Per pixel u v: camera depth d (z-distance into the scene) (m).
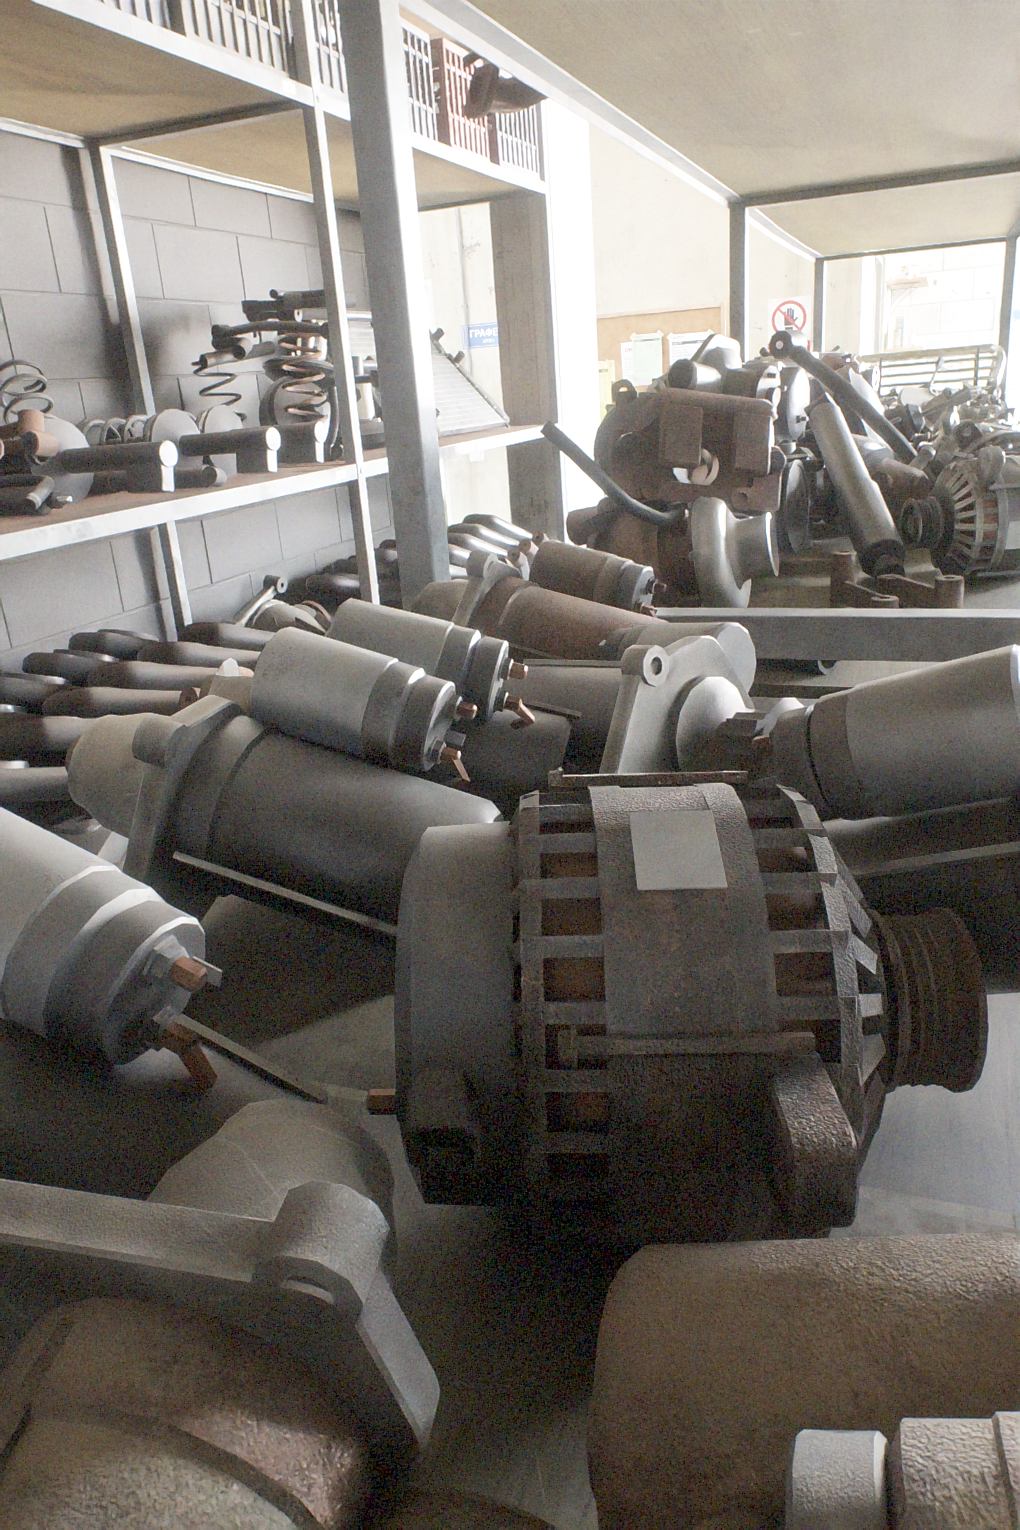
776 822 0.321
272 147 2.840
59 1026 0.291
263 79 2.239
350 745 0.515
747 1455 0.194
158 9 2.034
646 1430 0.202
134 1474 0.183
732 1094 0.274
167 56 2.049
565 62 1.127
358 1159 0.260
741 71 1.216
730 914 0.284
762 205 2.164
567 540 4.247
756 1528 0.188
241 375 3.331
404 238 0.834
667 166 1.692
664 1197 0.286
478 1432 0.284
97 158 2.654
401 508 0.908
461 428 3.698
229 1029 0.473
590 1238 0.313
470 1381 0.299
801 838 0.304
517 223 3.936
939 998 0.318
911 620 0.793
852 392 1.620
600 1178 0.289
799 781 0.401
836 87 1.323
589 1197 0.287
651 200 5.145
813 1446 0.163
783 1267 0.221
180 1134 0.298
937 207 2.486
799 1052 0.270
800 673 0.906
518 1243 0.345
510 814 0.589
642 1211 0.289
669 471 1.112
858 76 1.278
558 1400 0.291
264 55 2.301
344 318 2.588
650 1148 0.279
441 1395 0.295
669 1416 0.202
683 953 0.280
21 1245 0.206
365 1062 0.443
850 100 1.397
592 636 0.775
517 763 0.581
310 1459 0.198
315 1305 0.196
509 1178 0.300
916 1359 0.195
